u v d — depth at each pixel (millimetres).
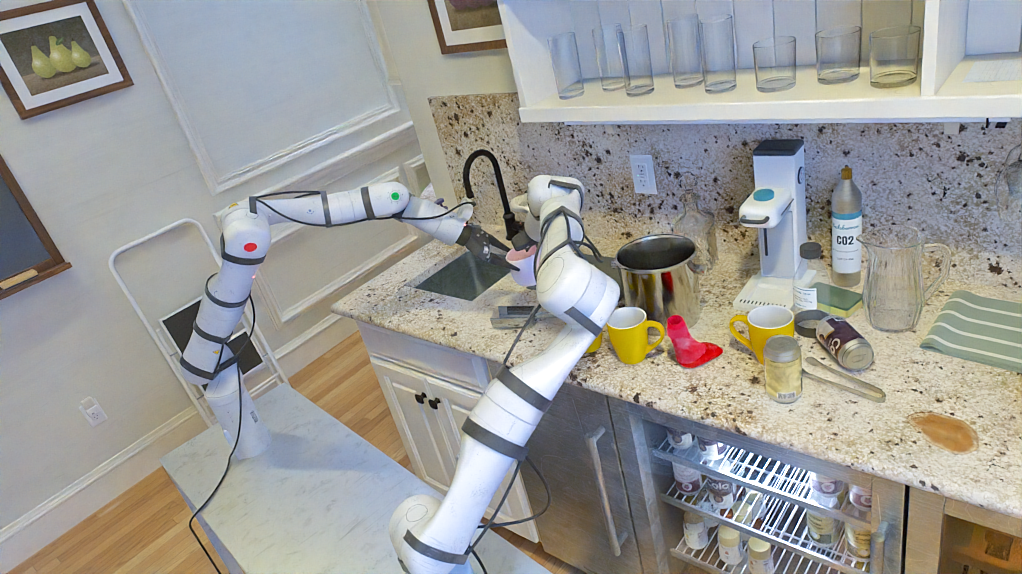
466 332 1780
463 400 1957
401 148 3986
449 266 2268
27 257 2658
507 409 945
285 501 1562
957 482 1045
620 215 2006
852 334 1310
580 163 2004
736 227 1778
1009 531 1065
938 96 1124
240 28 3171
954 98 1108
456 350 1858
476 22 1997
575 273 940
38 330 2734
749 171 1676
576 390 1594
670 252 1632
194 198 3125
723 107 1367
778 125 1572
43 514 2822
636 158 1862
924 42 1108
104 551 2737
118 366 2982
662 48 1673
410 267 2231
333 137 3608
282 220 1468
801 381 1262
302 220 1464
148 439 3116
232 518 1552
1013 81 1117
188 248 3137
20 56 2549
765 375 1279
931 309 1429
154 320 3069
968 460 1076
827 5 1397
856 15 1373
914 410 1193
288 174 3464
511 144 2143
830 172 1551
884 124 1428
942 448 1107
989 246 1418
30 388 2742
